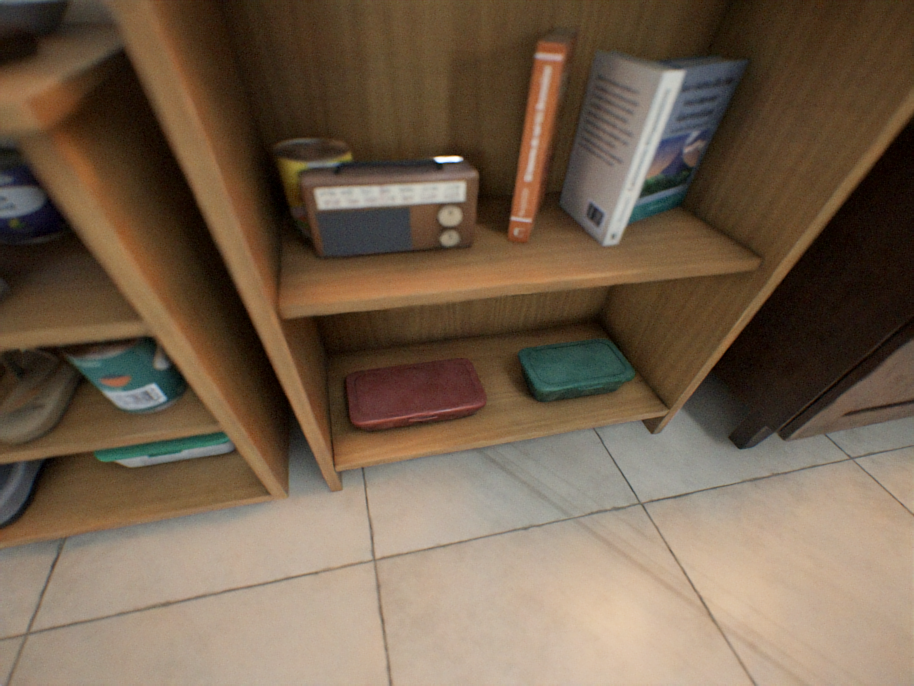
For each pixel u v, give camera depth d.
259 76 0.460
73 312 0.373
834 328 0.551
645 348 0.767
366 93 0.494
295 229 0.522
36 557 0.596
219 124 0.318
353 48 0.459
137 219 0.321
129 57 0.327
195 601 0.564
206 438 0.611
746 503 0.699
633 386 0.770
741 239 0.541
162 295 0.339
